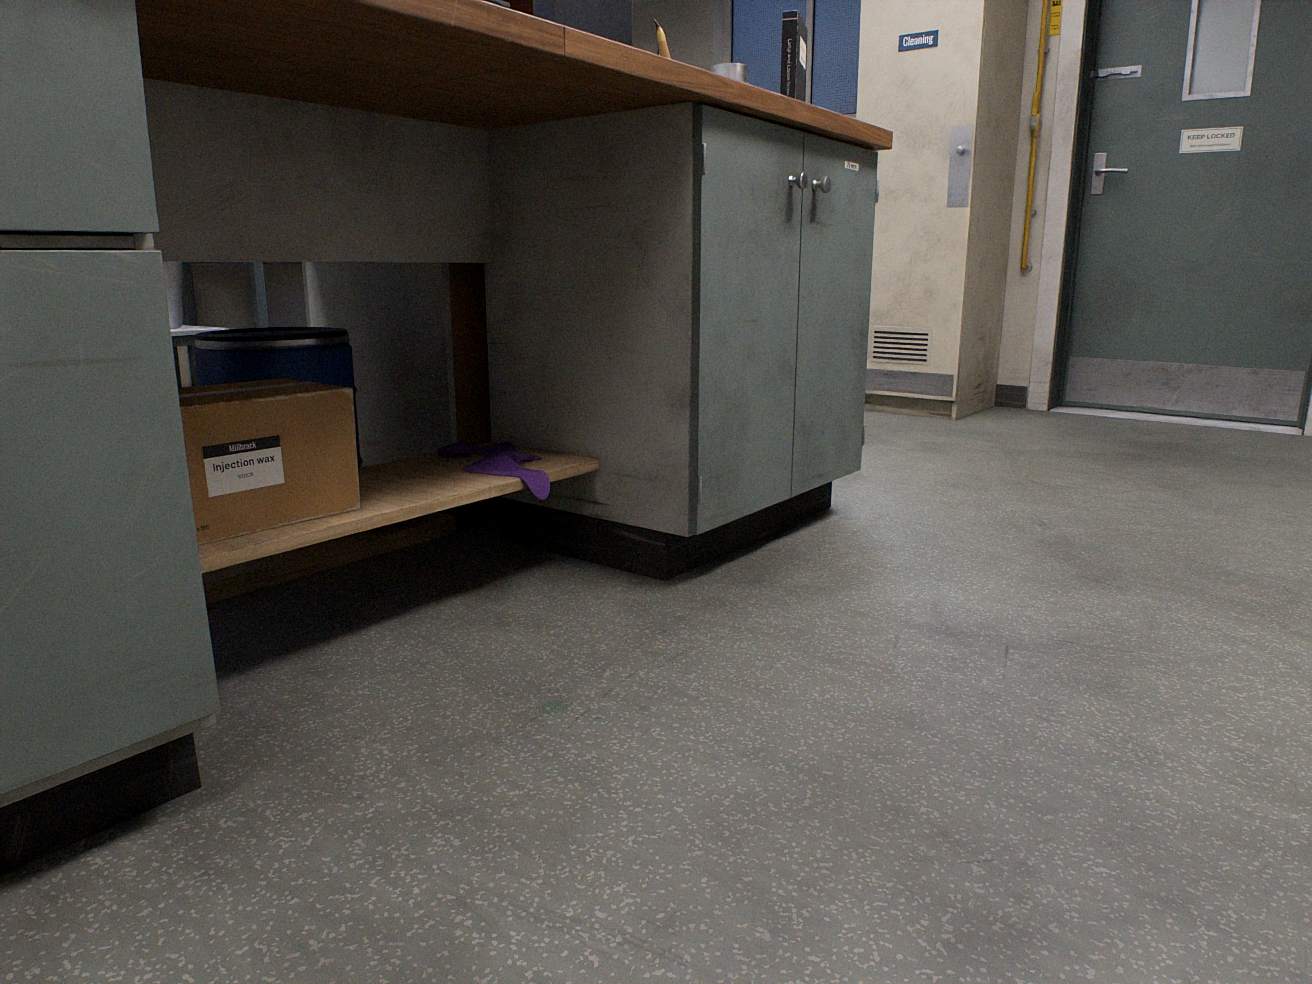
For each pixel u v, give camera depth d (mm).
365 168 1558
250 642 1426
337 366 1840
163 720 895
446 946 778
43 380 762
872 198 2026
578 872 879
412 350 2006
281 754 1092
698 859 899
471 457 1769
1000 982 735
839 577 1743
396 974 745
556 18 2070
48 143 736
